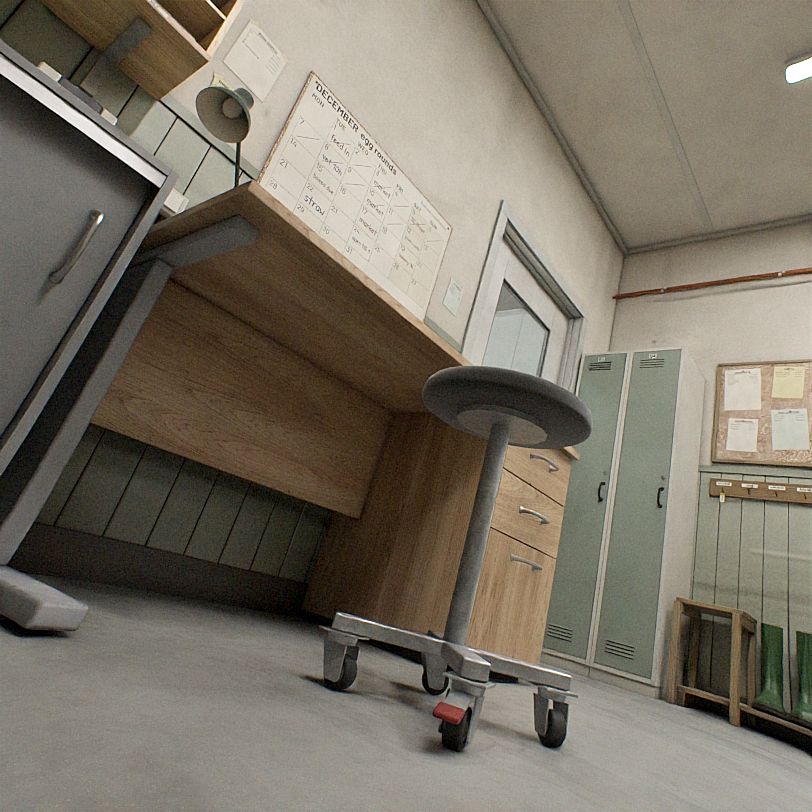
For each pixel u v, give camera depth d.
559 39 2.856
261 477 1.487
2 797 0.374
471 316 2.566
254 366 1.485
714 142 3.182
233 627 1.183
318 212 1.882
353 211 2.009
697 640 2.757
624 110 3.136
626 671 2.517
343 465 1.711
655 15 2.637
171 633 0.936
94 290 0.990
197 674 0.712
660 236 3.993
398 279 2.180
